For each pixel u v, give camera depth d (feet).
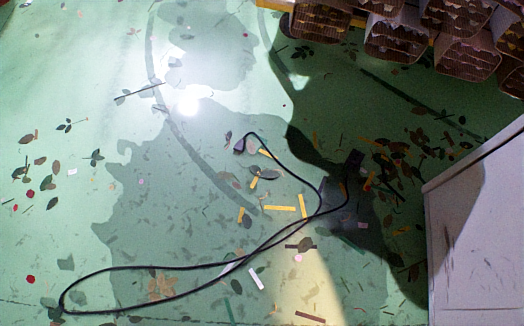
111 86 3.525
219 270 2.736
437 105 3.429
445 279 2.218
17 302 2.605
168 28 3.885
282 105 3.410
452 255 2.180
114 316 2.583
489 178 1.876
